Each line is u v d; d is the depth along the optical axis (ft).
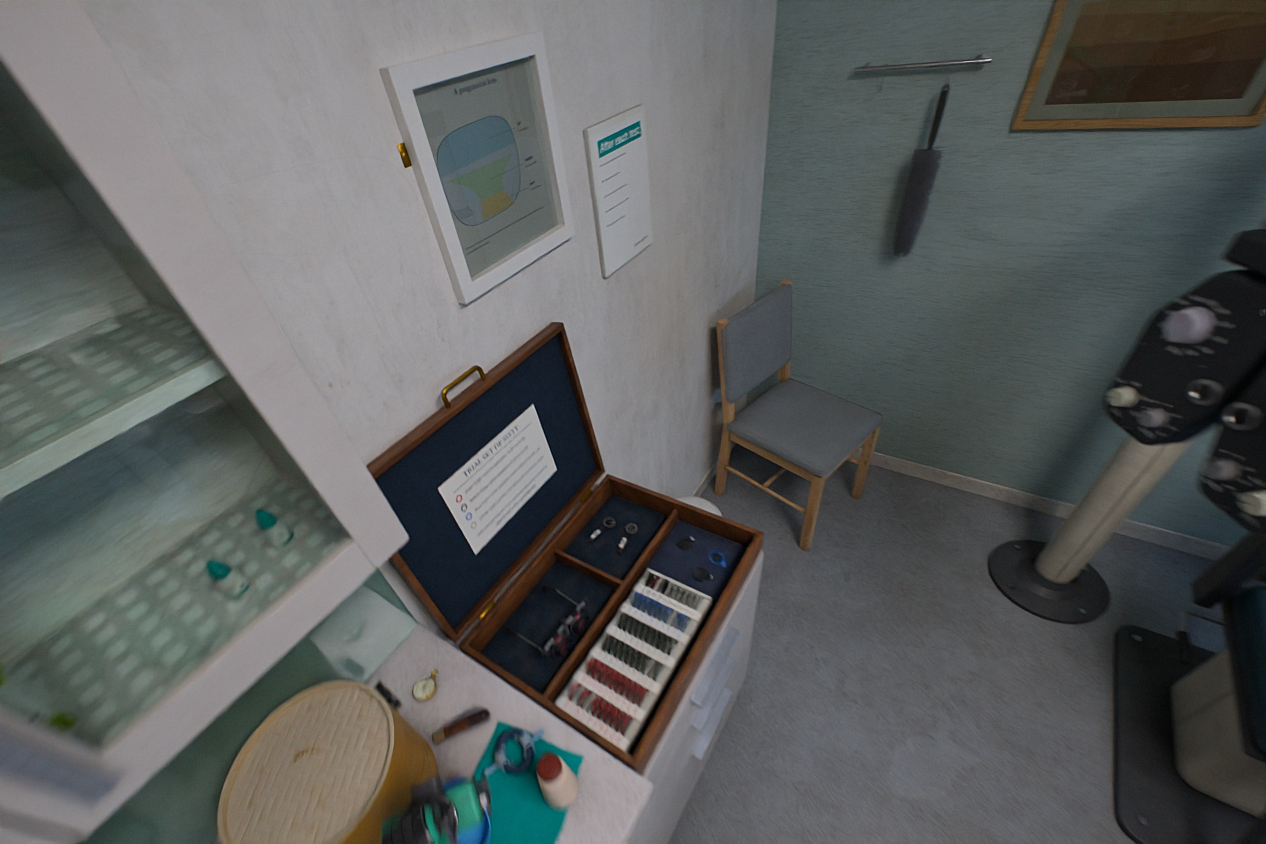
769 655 6.241
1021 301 5.824
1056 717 5.357
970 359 6.499
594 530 4.546
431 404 3.227
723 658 3.761
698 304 6.065
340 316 2.580
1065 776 4.987
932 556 6.916
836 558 7.095
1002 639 6.004
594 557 4.331
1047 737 5.240
